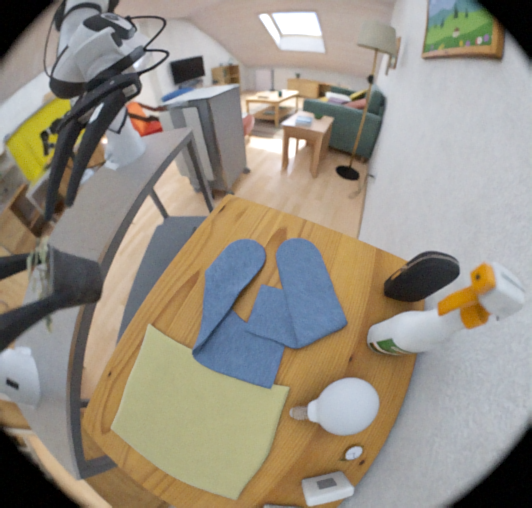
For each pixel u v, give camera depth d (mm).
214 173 1367
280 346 236
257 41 2481
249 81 4211
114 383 184
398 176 689
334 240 337
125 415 150
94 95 100
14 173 779
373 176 1257
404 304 257
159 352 224
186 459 123
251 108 3165
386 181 893
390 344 172
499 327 76
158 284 294
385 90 1424
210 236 350
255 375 209
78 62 67
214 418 173
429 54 241
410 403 158
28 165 847
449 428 59
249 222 366
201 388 198
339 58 2470
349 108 1450
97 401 153
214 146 1149
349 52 2130
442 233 281
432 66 274
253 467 124
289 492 90
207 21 1717
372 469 101
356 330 243
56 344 181
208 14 1490
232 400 190
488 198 143
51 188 87
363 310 260
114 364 204
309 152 2002
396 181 706
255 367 218
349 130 1620
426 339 130
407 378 185
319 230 351
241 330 250
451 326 104
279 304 271
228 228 359
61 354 172
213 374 211
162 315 263
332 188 1619
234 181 1554
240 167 1585
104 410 147
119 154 491
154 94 2274
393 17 672
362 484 81
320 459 129
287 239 341
